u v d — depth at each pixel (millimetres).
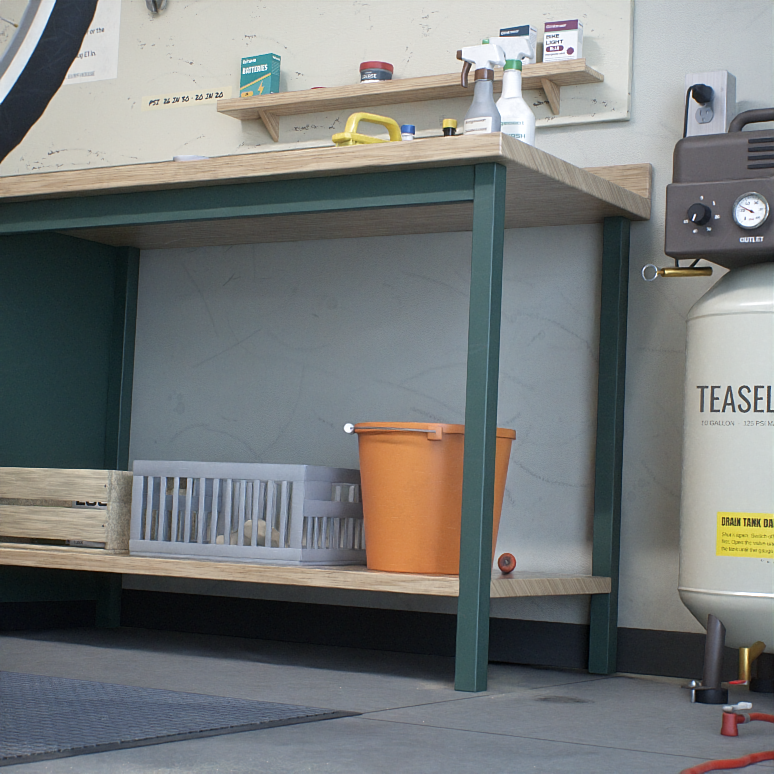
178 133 3848
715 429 2713
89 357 3773
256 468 3064
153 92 3898
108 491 3239
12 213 3330
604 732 2258
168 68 3880
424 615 3407
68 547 3284
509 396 3366
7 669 2749
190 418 3782
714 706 2648
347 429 2968
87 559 3144
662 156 3239
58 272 3688
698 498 2737
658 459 3188
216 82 3803
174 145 3851
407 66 3538
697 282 3179
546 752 2037
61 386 3695
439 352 3459
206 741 2006
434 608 3413
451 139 2763
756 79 3153
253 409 3693
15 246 3577
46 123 4066
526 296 3366
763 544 2642
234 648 3353
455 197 2802
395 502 2894
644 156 3258
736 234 2677
